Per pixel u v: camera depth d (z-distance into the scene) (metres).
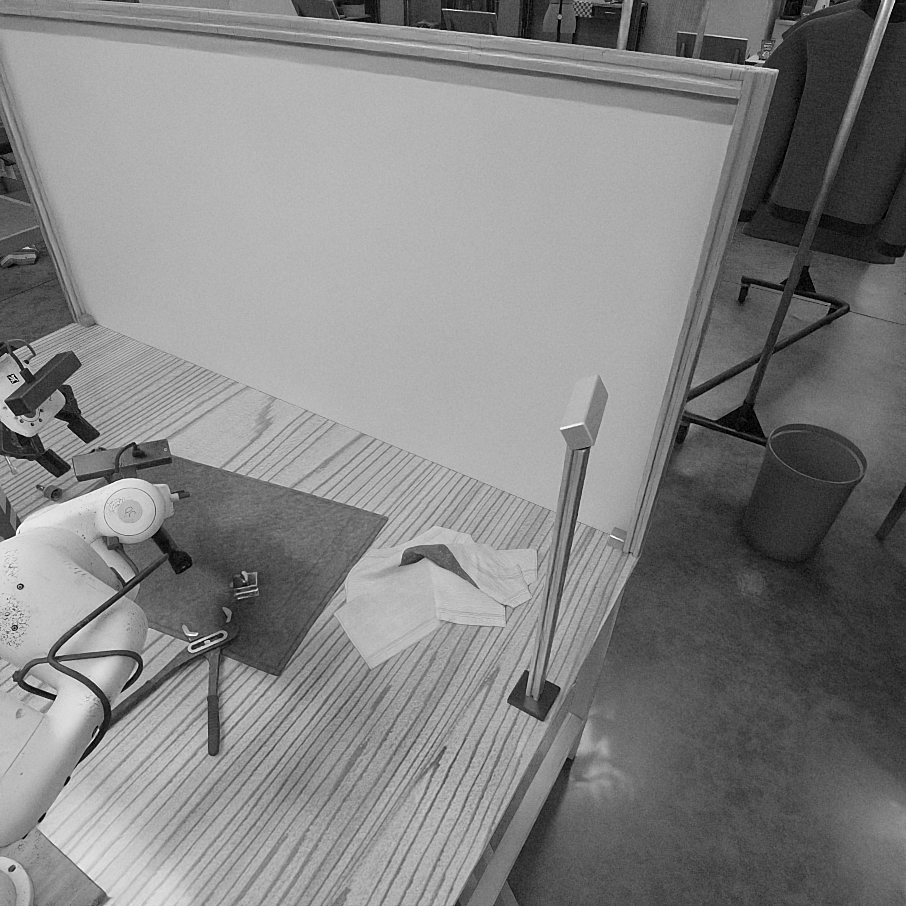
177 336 1.668
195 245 1.439
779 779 1.668
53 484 1.338
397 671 1.028
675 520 2.386
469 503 1.321
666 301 0.957
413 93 0.985
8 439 0.885
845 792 1.643
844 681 1.889
